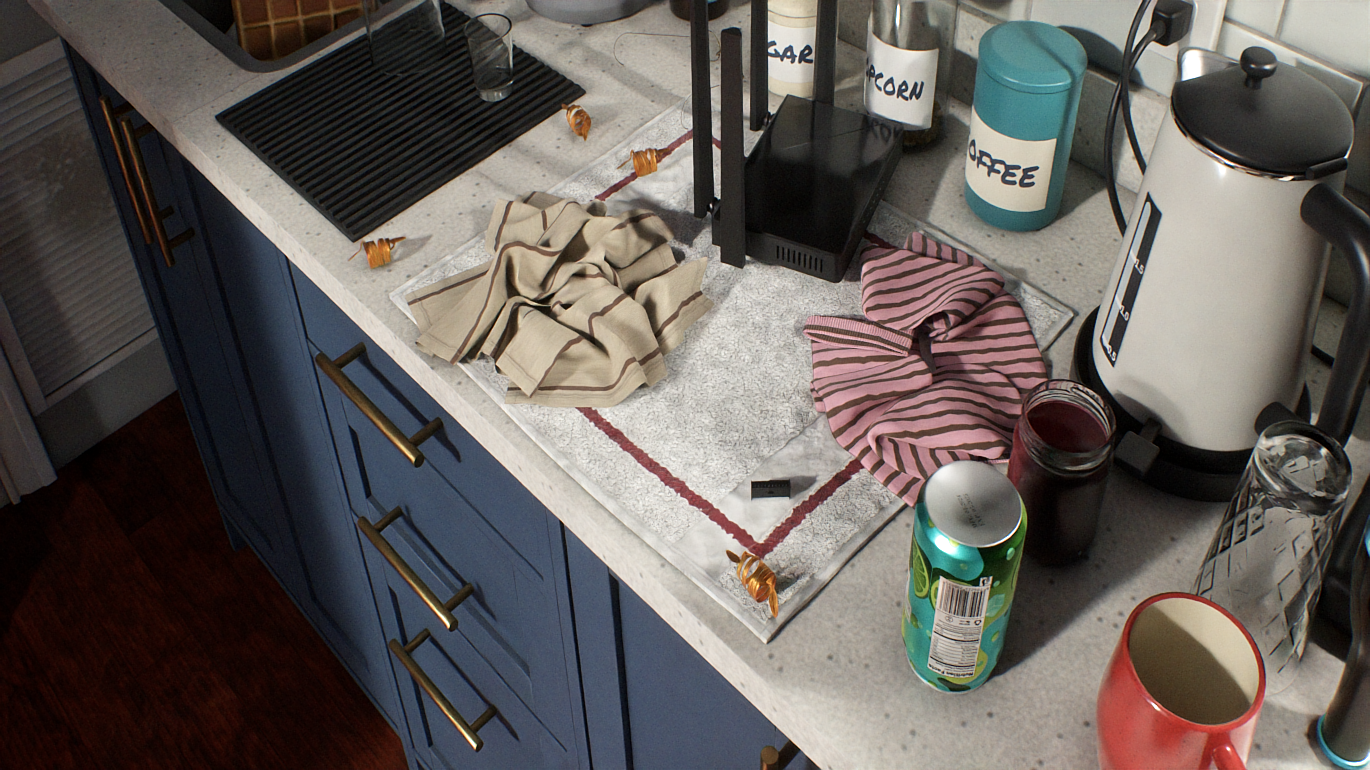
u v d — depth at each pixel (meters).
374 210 1.089
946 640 0.713
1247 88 0.763
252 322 1.414
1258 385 0.797
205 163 1.179
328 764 1.776
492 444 0.925
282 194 1.120
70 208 2.014
